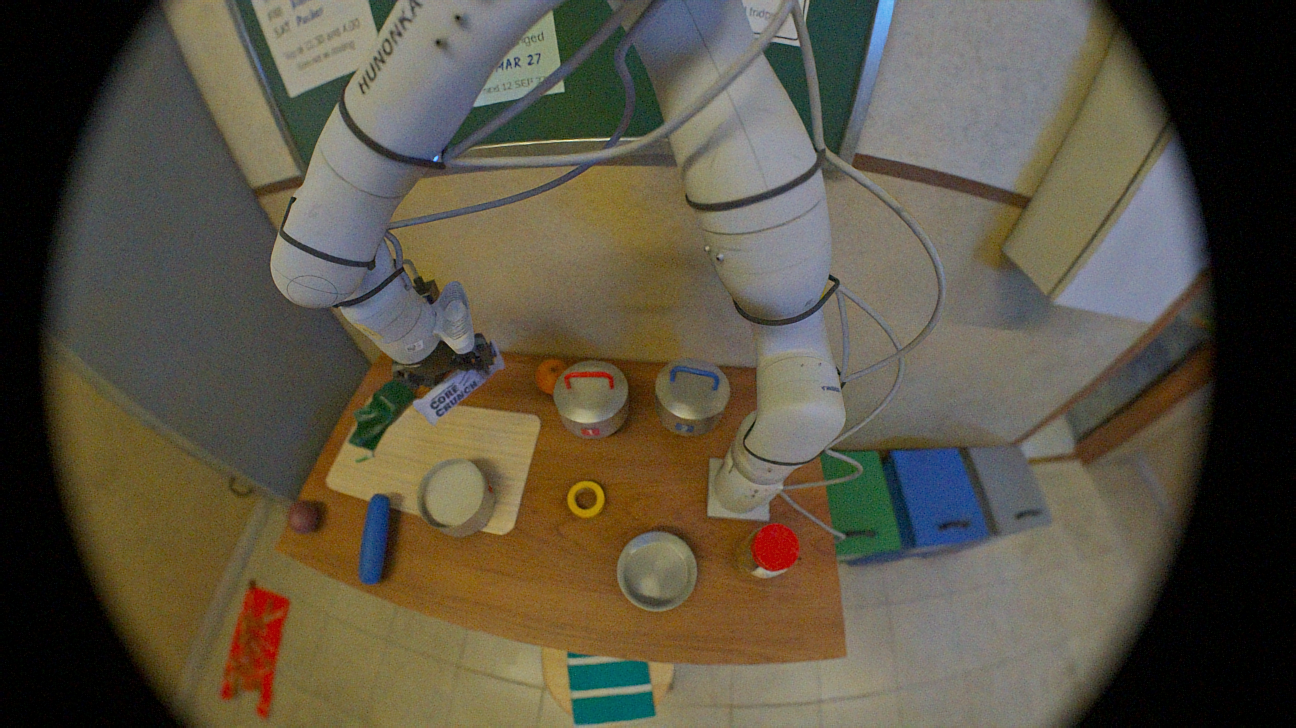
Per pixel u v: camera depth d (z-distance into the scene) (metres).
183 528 0.745
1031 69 0.246
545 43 0.333
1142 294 0.281
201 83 0.325
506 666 0.877
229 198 0.450
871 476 0.845
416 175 0.188
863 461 0.877
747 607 0.442
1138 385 0.872
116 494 0.526
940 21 0.250
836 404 0.300
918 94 0.320
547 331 0.738
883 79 0.320
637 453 0.627
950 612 0.860
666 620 0.437
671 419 0.563
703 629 0.426
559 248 0.578
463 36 0.118
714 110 0.175
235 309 0.497
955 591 0.905
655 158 0.449
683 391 0.563
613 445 0.639
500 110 0.397
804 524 0.521
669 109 0.192
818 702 0.757
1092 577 0.761
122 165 0.244
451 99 0.147
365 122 0.142
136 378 0.307
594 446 0.639
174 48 0.260
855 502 0.801
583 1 0.297
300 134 0.409
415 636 0.913
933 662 0.761
